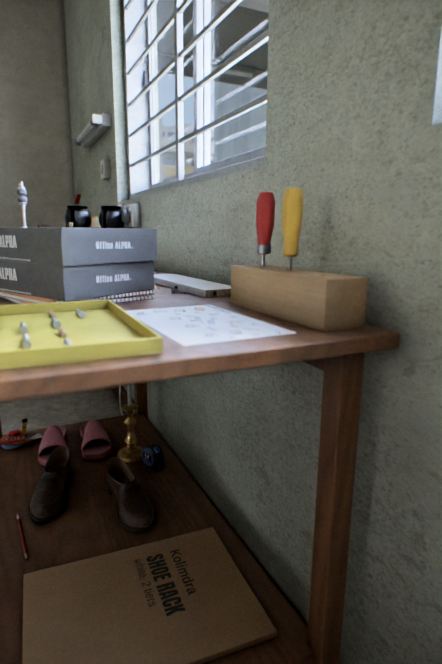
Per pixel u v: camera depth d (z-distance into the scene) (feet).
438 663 2.025
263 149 3.666
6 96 9.567
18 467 4.287
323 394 2.141
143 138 6.600
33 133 9.921
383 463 2.232
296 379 2.861
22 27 9.439
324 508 2.213
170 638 2.446
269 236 2.542
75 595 2.732
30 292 2.684
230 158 4.193
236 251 3.446
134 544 3.243
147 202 5.401
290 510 3.064
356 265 2.283
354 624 2.546
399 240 2.021
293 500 3.019
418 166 1.894
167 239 4.862
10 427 6.700
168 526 3.445
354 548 2.489
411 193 1.939
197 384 4.433
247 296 2.565
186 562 3.014
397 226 2.024
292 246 2.297
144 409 5.565
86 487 3.961
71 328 1.969
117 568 2.955
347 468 2.146
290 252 2.302
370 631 2.427
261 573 2.974
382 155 2.066
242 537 3.799
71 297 2.515
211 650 2.377
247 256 3.297
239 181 3.307
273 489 3.251
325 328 1.971
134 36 6.272
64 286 2.472
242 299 2.623
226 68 3.748
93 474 4.175
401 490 2.139
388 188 2.051
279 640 2.483
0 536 3.314
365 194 2.183
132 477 3.848
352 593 2.538
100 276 2.655
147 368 1.505
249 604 2.675
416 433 2.029
